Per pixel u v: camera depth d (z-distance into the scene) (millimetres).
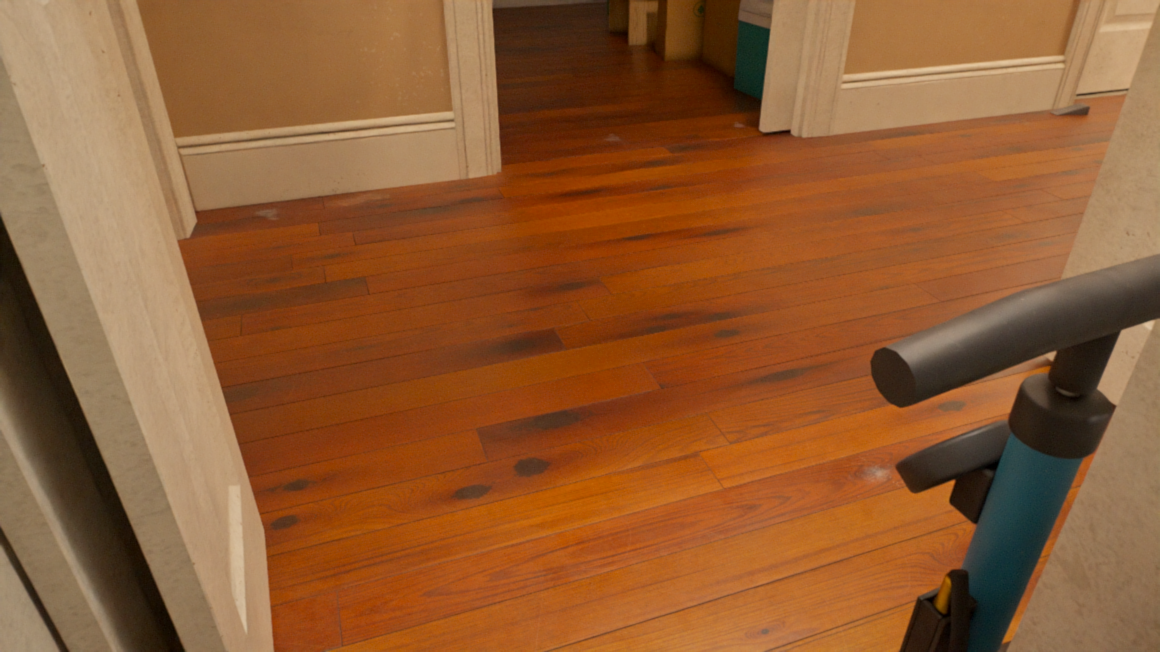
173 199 1752
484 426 1206
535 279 1627
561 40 3774
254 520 921
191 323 762
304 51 1861
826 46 2322
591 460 1137
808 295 1569
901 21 2384
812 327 1461
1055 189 2078
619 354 1381
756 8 2744
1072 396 379
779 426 1206
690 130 2522
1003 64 2585
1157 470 556
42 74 421
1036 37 2592
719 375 1325
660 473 1113
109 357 453
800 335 1437
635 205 1975
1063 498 402
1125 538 590
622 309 1519
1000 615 446
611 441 1175
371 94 1963
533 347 1400
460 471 1117
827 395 1276
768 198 2017
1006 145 2399
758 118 2641
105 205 525
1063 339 330
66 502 517
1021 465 398
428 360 1364
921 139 2448
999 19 2505
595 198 2016
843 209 1954
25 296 520
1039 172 2191
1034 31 2577
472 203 1985
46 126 409
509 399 1265
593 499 1068
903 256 1724
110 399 465
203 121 1862
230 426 887
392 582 945
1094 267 1227
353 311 1511
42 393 507
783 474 1112
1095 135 2491
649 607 914
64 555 506
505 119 2626
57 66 475
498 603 918
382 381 1309
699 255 1726
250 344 1408
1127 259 1179
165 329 635
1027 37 2580
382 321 1478
